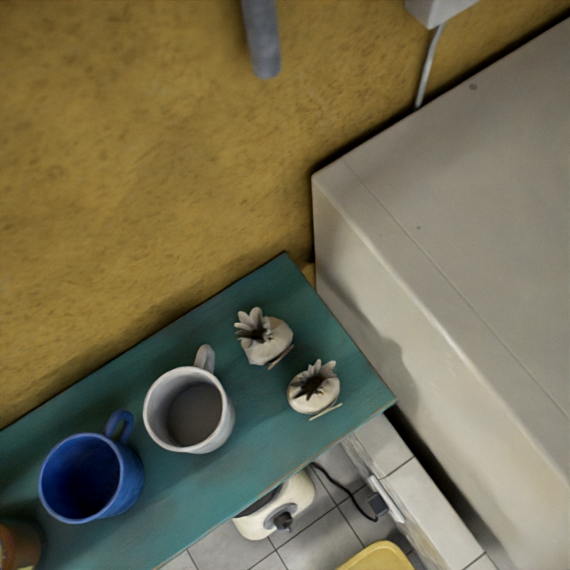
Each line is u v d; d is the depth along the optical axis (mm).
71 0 293
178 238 544
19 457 641
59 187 397
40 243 433
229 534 1129
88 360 645
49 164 374
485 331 493
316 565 1097
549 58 597
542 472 475
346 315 788
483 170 553
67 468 602
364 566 1024
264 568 1101
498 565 861
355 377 646
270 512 1025
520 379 476
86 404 658
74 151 378
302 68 446
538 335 488
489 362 483
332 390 606
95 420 650
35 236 423
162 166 443
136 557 593
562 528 511
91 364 658
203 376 599
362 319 720
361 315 712
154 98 381
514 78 591
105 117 369
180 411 643
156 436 560
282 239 686
